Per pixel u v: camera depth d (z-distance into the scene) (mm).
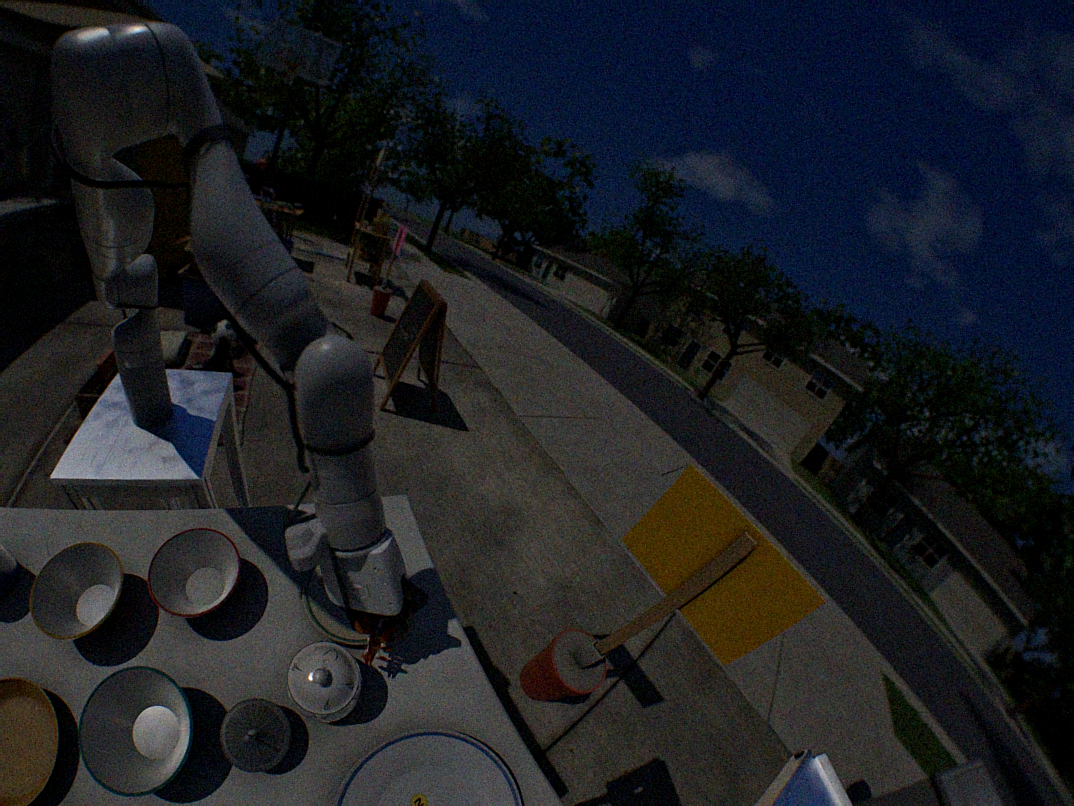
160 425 369
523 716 820
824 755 213
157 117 82
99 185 79
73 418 584
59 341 671
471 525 1522
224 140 122
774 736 900
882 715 1025
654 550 699
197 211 125
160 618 198
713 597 567
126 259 174
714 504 597
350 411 228
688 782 684
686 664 1236
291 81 2724
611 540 1905
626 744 809
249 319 172
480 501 1698
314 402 205
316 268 3670
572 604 1357
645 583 1678
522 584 1347
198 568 275
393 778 203
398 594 289
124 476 265
